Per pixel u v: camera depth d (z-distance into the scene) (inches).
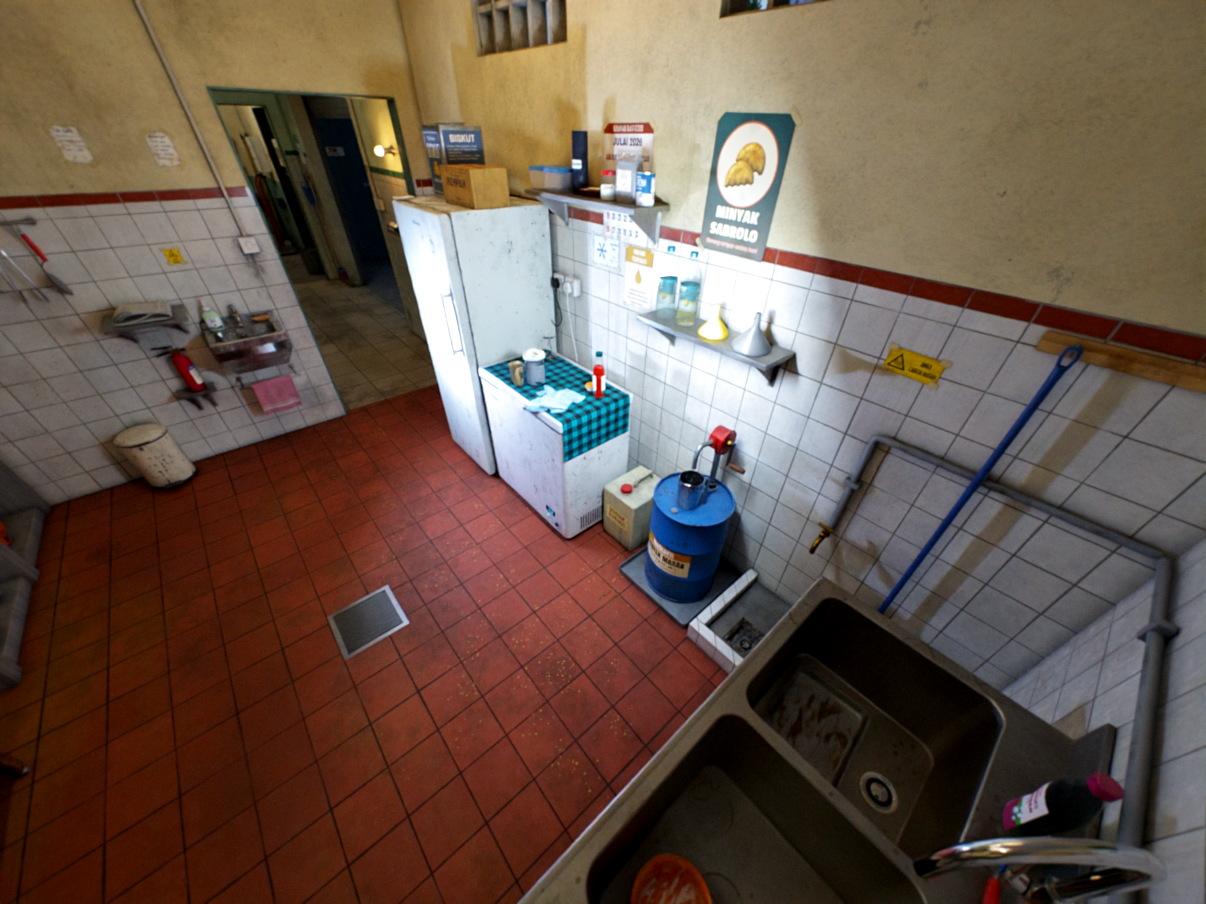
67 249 88.65
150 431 105.23
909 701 45.81
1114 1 32.96
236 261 106.21
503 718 69.88
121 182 89.05
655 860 36.36
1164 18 31.73
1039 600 52.88
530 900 28.43
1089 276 39.43
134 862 55.47
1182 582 39.17
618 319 89.57
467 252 83.63
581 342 102.61
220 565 92.54
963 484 53.98
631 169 65.92
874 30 43.49
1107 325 39.80
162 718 68.80
